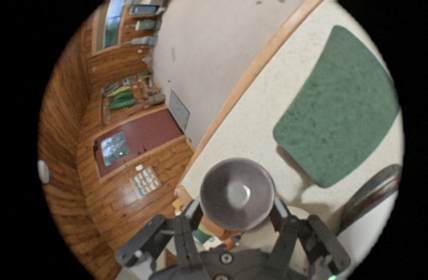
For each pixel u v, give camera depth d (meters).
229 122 0.127
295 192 0.098
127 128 1.671
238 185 0.149
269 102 0.084
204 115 1.553
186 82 1.507
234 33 0.677
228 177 0.146
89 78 0.885
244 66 0.835
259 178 0.116
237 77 0.944
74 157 0.616
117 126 1.540
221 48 0.864
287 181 0.101
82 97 0.815
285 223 0.052
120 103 1.600
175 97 1.918
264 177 0.101
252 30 0.563
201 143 0.191
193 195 0.438
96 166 0.991
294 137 0.054
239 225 0.083
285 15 0.282
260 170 0.103
